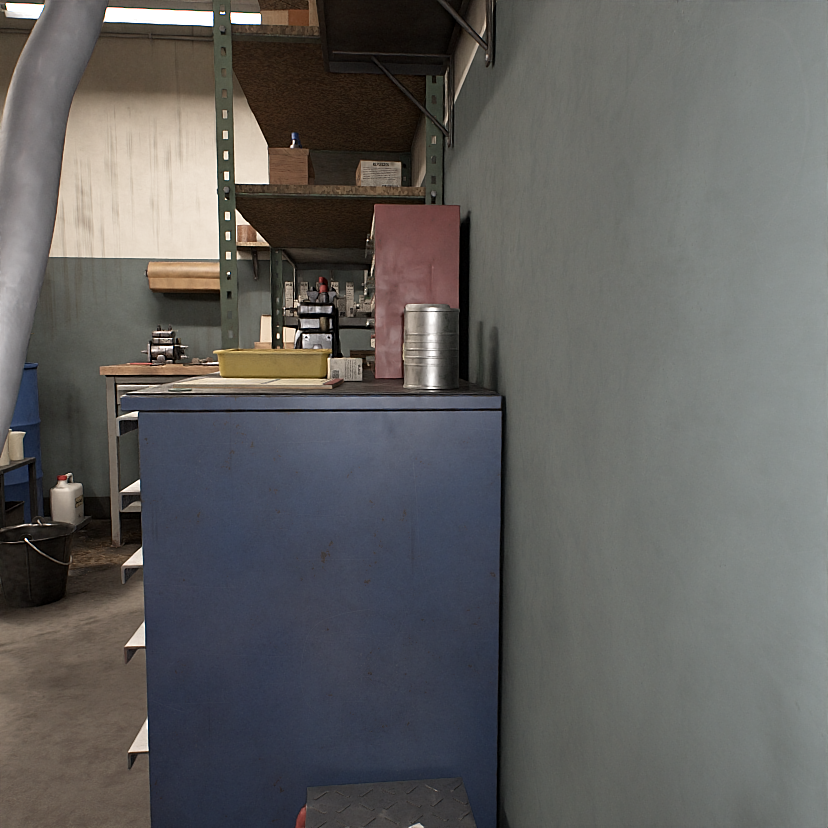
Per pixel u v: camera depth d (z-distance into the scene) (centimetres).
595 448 57.6
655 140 45.9
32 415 376.7
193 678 92.5
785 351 32.1
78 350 410.3
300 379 110.4
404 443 91.5
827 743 29.5
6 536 295.8
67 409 413.1
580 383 61.4
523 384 82.3
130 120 400.4
